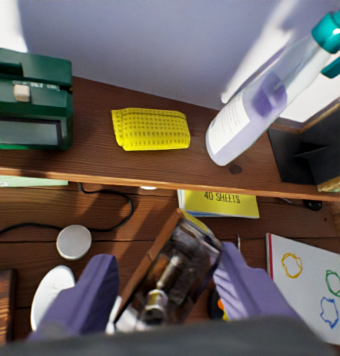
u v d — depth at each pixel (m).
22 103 0.189
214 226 0.524
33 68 0.206
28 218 0.391
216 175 0.337
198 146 0.346
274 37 0.305
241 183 0.349
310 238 0.636
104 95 0.318
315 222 0.657
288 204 0.644
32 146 0.237
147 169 0.297
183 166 0.321
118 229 0.440
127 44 0.300
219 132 0.318
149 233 0.460
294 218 0.631
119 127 0.292
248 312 0.065
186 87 0.375
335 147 0.388
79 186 0.406
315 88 0.399
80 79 0.313
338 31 0.192
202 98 0.401
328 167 0.396
